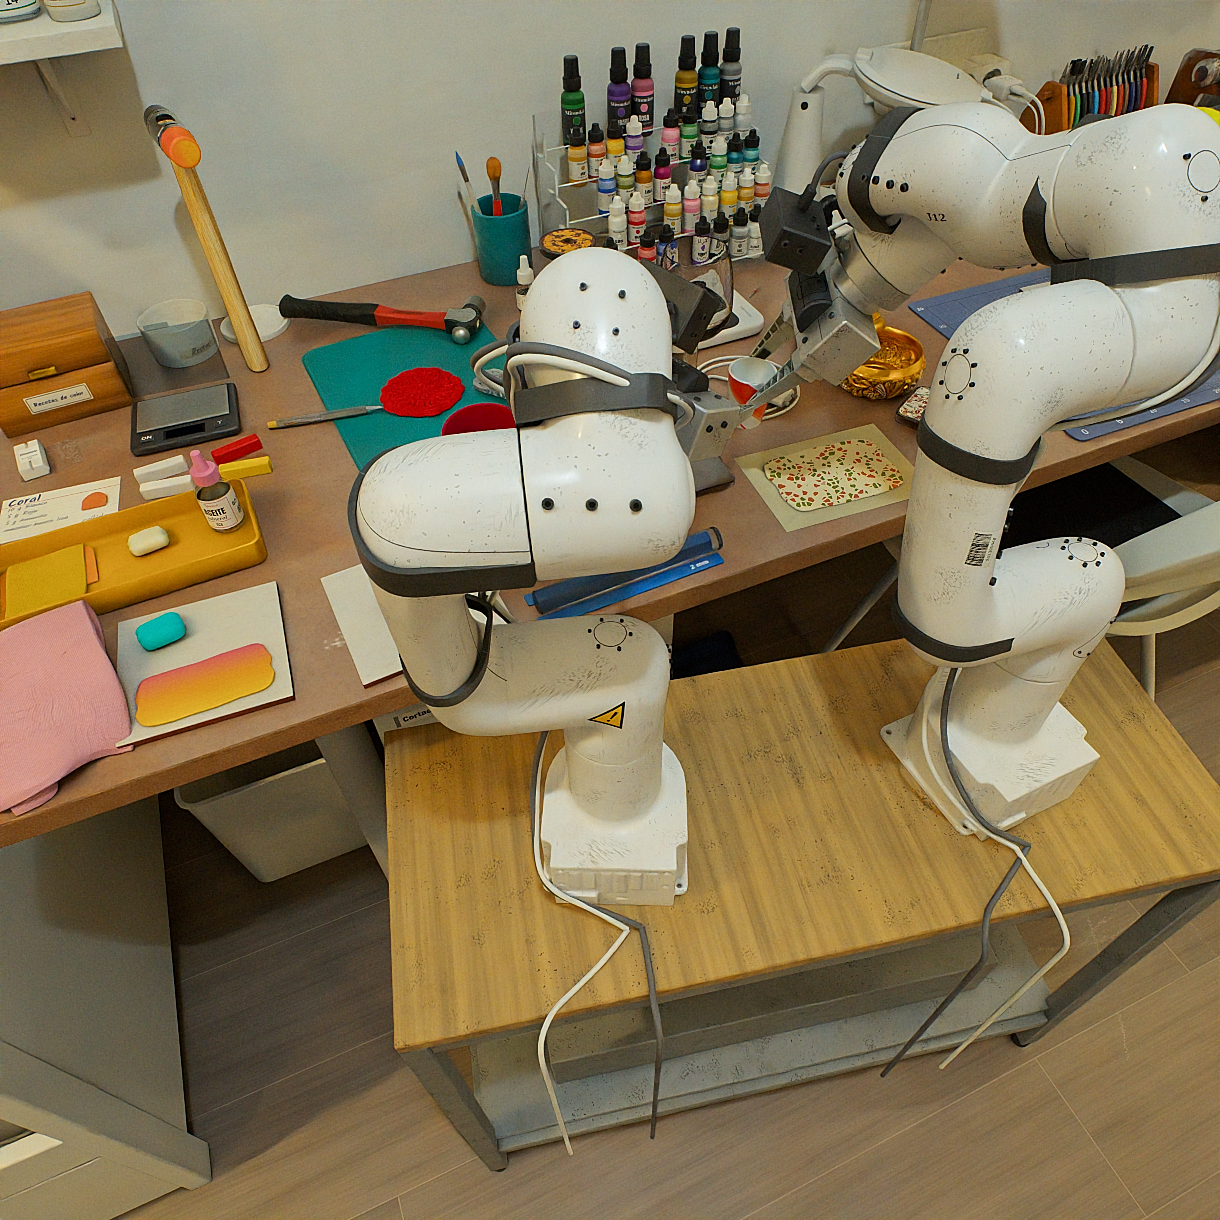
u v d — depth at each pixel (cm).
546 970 71.5
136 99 101.0
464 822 80.8
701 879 76.3
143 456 100.2
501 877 77.0
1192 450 209.4
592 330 40.5
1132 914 134.7
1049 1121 116.5
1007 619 60.4
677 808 72.8
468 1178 114.1
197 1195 113.8
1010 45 142.3
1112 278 49.0
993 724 73.7
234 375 111.0
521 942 73.1
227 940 136.4
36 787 68.8
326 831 137.8
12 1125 89.1
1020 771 74.1
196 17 98.0
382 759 157.9
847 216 69.7
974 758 75.1
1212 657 167.5
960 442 51.9
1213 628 172.3
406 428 101.8
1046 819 79.1
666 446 41.3
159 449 100.0
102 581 86.3
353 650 78.8
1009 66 139.3
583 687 57.8
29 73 95.6
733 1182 113.0
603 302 40.7
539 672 57.6
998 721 73.1
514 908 75.1
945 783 78.3
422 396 105.2
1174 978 128.2
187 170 92.5
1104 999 126.6
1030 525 126.8
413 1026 68.9
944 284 120.9
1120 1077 119.7
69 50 85.0
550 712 58.4
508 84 116.0
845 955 73.0
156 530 88.6
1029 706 70.7
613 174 116.0
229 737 73.6
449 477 40.4
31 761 69.6
